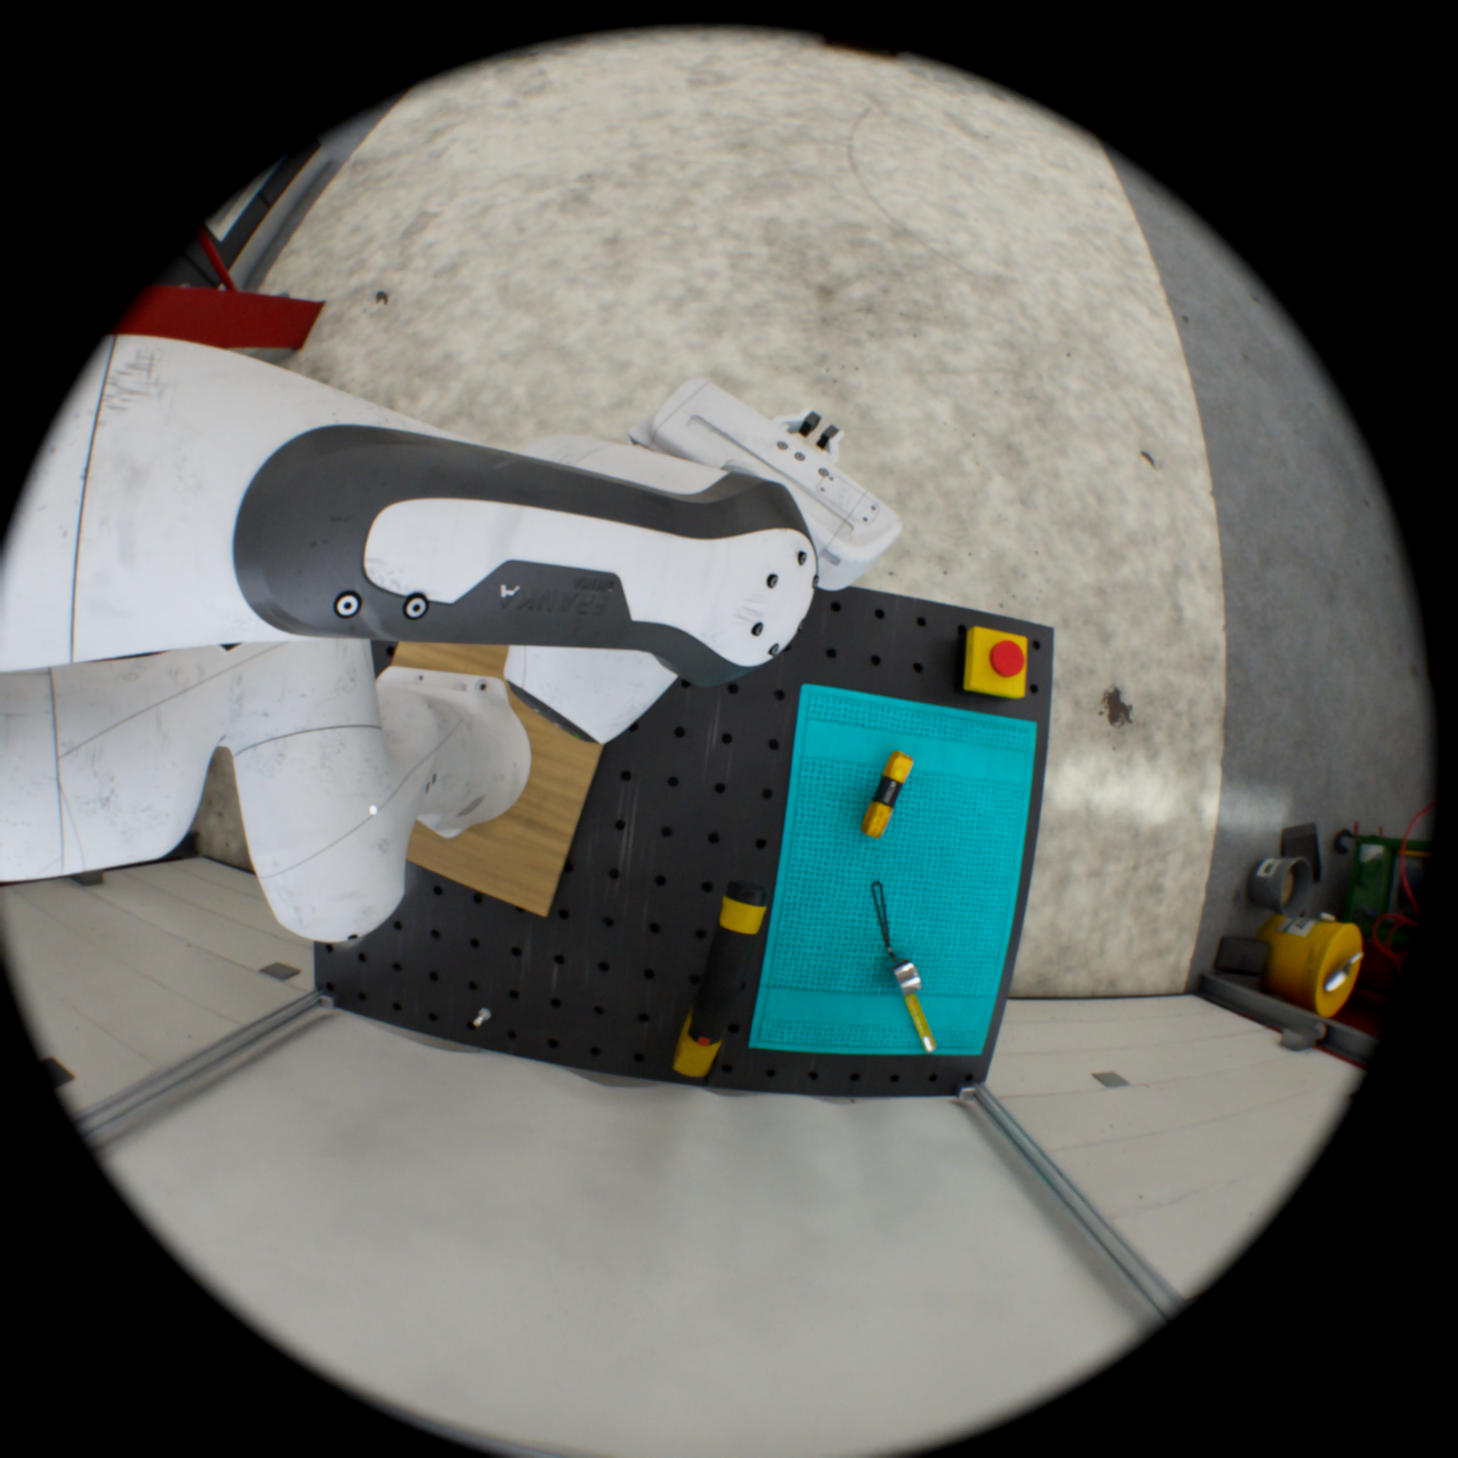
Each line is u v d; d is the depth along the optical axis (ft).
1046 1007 4.811
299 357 5.284
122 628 0.422
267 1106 1.505
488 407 5.248
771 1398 0.801
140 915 3.159
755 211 5.324
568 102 5.417
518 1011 2.357
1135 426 5.255
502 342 5.270
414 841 2.331
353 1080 1.887
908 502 5.218
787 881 2.363
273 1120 1.451
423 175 5.374
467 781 1.870
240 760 1.083
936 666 2.394
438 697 1.992
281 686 1.052
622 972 2.363
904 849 2.365
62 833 0.614
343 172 5.401
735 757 2.384
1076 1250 1.229
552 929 2.367
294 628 0.503
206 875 4.560
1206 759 5.156
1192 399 5.275
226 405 0.395
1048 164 5.400
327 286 5.316
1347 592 5.217
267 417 0.418
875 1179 1.766
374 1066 2.041
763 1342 0.991
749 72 5.442
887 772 2.321
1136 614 5.195
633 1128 2.009
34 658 0.358
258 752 1.067
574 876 2.373
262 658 1.003
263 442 0.416
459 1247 1.166
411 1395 0.637
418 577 0.545
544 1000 2.359
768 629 0.915
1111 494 5.229
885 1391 0.794
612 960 2.364
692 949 2.365
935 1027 2.345
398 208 5.353
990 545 5.209
